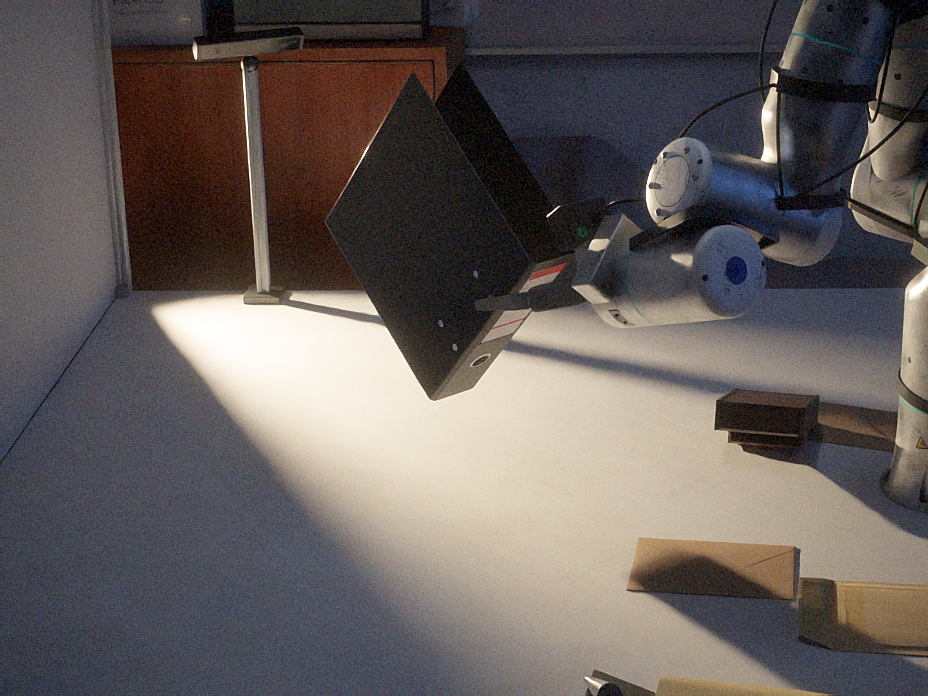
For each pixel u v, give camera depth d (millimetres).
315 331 3014
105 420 2697
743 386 2758
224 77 3439
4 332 2587
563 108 3892
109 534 2359
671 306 2069
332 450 2581
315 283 3562
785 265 3741
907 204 2284
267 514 2401
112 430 2663
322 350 2935
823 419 2624
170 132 3481
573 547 2296
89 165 3024
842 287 3661
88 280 3017
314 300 3151
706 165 2049
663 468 2501
